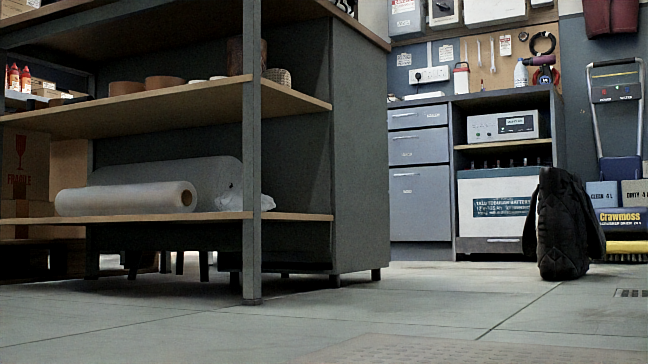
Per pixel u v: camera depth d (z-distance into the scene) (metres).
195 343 0.836
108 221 1.487
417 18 3.528
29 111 1.665
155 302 1.344
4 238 1.887
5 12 3.890
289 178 1.689
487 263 2.817
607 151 3.111
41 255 2.722
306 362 0.685
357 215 1.745
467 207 3.014
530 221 1.909
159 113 1.648
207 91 1.403
